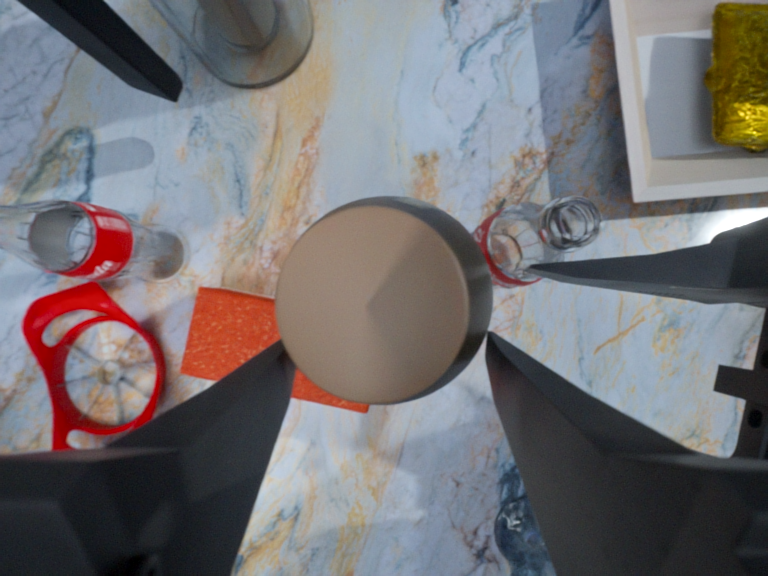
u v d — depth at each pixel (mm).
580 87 342
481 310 100
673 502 53
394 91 351
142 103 363
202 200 354
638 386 325
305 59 357
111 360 350
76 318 354
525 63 346
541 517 91
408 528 328
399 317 93
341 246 96
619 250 332
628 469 61
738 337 323
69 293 320
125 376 348
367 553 329
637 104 293
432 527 327
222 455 82
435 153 346
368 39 355
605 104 340
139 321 351
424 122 348
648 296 329
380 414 335
